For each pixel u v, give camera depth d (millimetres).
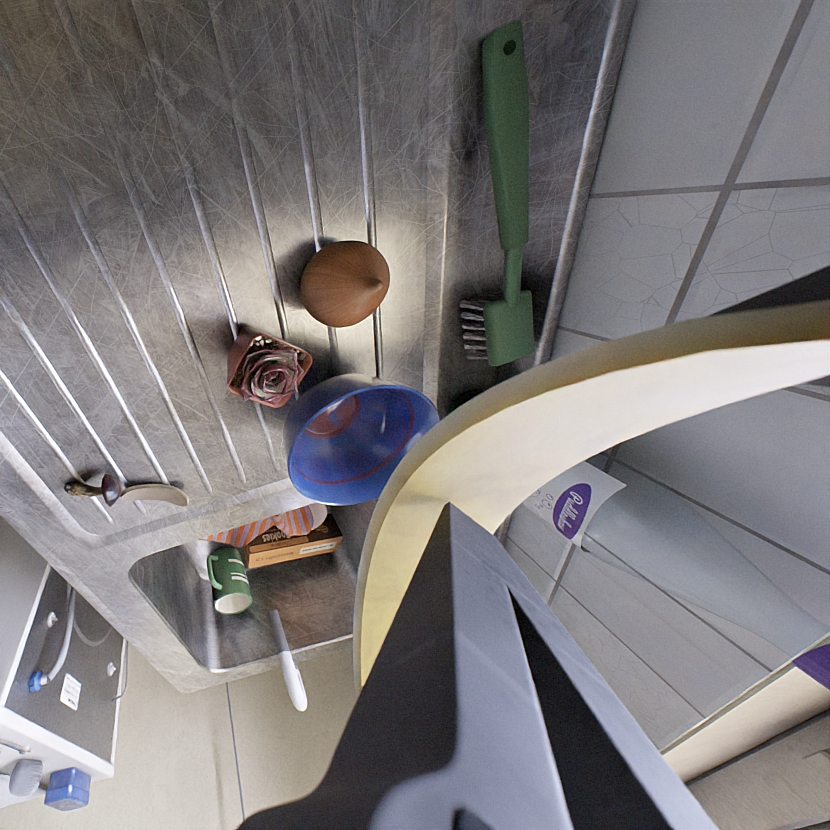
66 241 232
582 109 194
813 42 130
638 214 194
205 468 351
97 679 986
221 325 274
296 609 630
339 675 1028
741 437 185
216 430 328
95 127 203
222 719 1030
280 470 364
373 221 244
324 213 240
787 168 144
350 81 205
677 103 167
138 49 188
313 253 253
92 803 966
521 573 57
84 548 384
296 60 195
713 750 320
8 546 1064
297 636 595
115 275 246
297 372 227
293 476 271
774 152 146
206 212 232
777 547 186
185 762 975
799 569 181
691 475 212
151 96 198
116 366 282
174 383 296
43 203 219
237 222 237
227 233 240
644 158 184
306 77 202
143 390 297
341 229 247
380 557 79
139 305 259
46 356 271
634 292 208
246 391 238
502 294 266
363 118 213
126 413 303
